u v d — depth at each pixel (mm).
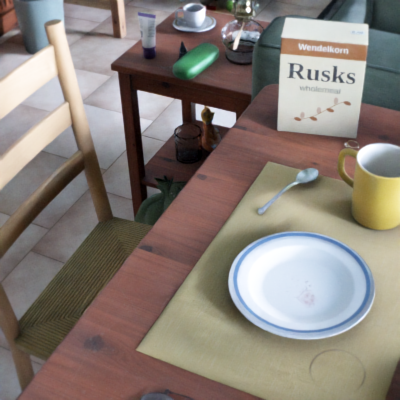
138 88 1740
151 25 1665
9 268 1939
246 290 817
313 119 1083
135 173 1921
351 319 768
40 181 2256
